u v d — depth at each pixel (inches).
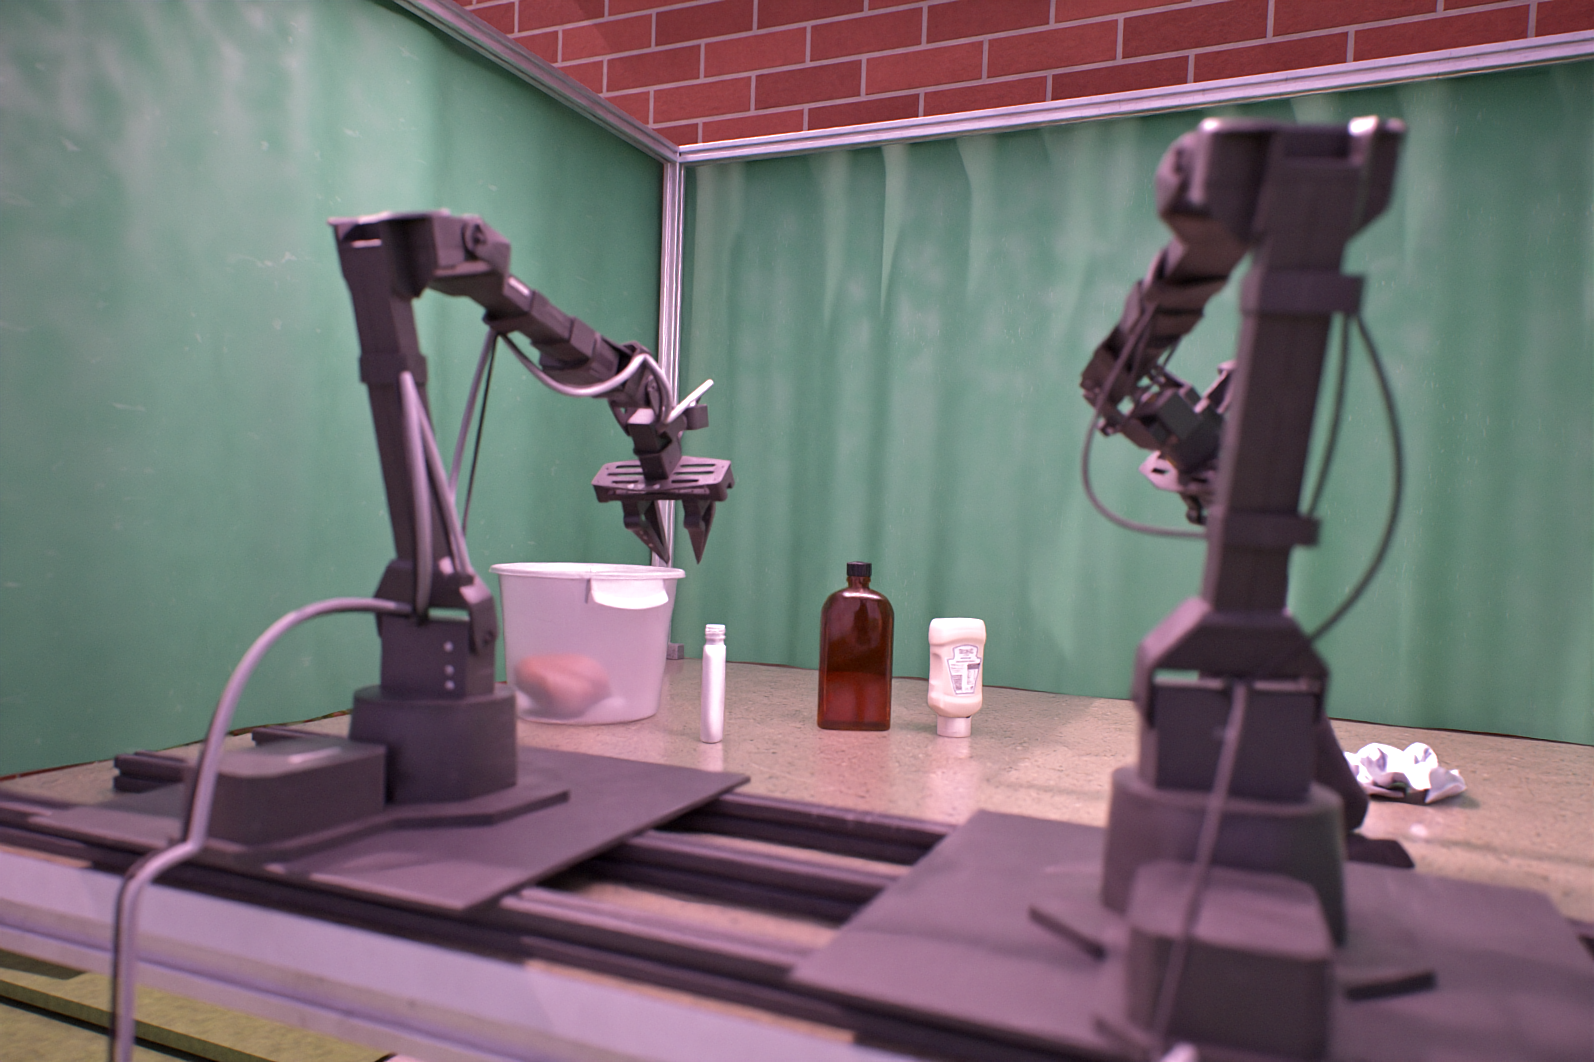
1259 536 24.12
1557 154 61.46
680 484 46.01
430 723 33.12
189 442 48.27
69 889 32.11
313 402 54.06
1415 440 63.66
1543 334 61.78
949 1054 22.26
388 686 35.49
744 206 80.50
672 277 81.10
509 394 67.59
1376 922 25.81
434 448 32.56
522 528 68.88
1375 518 64.82
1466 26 65.67
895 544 76.05
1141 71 73.06
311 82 53.45
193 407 48.46
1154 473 39.48
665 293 81.40
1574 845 40.11
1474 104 62.68
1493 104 62.40
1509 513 62.60
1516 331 62.32
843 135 76.01
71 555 43.79
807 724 57.35
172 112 47.12
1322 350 23.23
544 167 69.80
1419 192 63.68
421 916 27.66
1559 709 61.33
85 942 32.88
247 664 29.11
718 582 81.55
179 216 47.55
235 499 50.97
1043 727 58.96
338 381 56.01
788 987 23.88
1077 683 70.66
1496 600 62.87
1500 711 62.88
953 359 74.84
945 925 25.41
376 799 31.50
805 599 79.06
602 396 43.85
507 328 38.44
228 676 51.00
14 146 41.62
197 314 48.59
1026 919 26.01
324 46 54.27
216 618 50.05
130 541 45.52
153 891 30.75
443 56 61.70
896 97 80.01
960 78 78.06
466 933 27.08
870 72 80.83
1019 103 76.34
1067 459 71.44
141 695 46.16
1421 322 63.54
